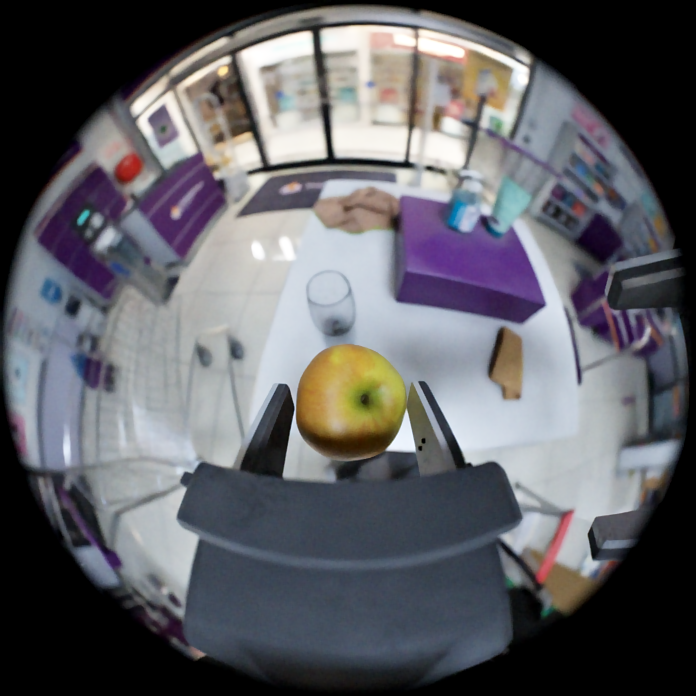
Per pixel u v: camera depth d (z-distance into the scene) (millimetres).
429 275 299
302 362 363
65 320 701
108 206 839
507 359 321
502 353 323
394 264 426
